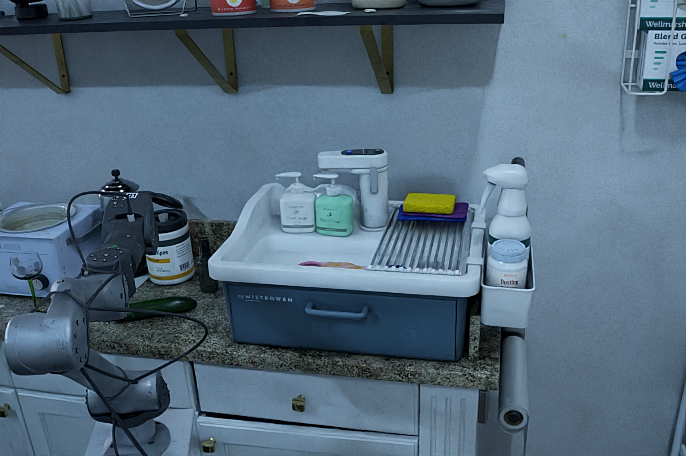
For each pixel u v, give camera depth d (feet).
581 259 5.522
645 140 5.047
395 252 4.865
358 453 4.731
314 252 4.987
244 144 5.785
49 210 5.788
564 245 5.508
